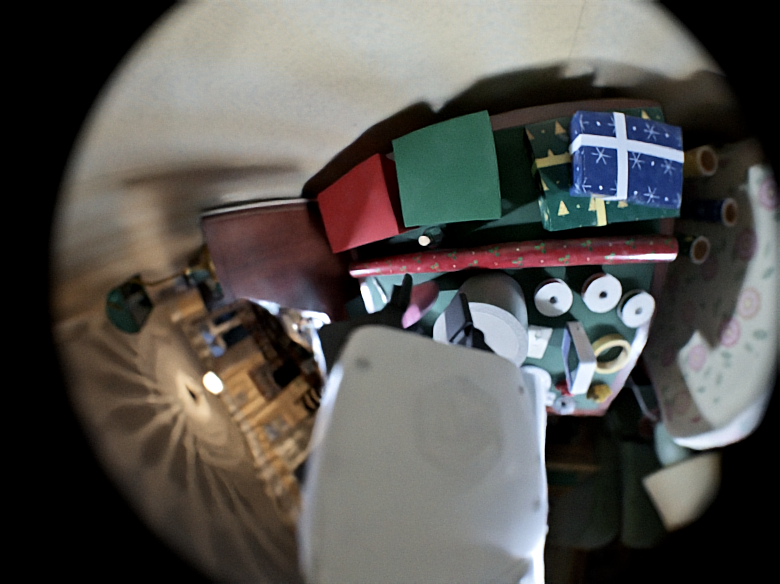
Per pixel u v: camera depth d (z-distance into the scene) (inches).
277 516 33.77
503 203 10.80
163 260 14.62
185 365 67.31
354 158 15.30
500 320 8.47
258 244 15.65
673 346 7.51
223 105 3.36
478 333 4.82
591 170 4.79
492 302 8.62
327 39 2.82
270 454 76.58
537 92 6.93
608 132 3.68
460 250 12.19
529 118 7.58
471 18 2.54
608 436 17.09
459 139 7.24
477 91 7.57
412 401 2.14
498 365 3.24
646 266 6.74
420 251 15.47
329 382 2.59
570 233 9.22
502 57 4.53
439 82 6.71
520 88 6.83
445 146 7.70
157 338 45.36
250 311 94.10
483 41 3.68
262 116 5.44
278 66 3.14
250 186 12.21
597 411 11.35
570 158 6.03
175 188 5.66
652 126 2.34
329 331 3.40
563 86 5.70
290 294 19.22
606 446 15.68
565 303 10.14
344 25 2.42
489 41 3.64
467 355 3.19
